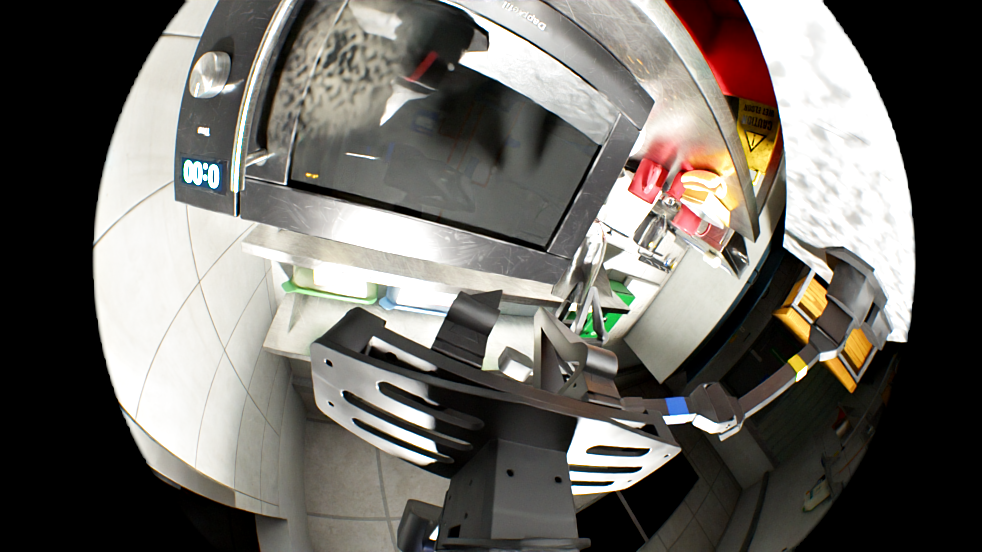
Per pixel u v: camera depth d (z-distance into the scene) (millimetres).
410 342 75
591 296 312
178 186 79
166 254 107
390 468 966
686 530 783
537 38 150
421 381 54
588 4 122
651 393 2542
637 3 95
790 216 258
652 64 164
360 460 919
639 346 1474
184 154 71
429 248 228
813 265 281
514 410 56
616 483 75
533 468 54
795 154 137
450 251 238
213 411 178
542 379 128
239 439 241
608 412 80
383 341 69
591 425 58
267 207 146
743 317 1108
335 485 708
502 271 274
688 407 282
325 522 484
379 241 206
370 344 68
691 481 1284
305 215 166
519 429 59
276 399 557
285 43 82
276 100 106
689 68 136
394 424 63
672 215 773
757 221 383
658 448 65
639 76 201
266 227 334
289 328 468
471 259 251
